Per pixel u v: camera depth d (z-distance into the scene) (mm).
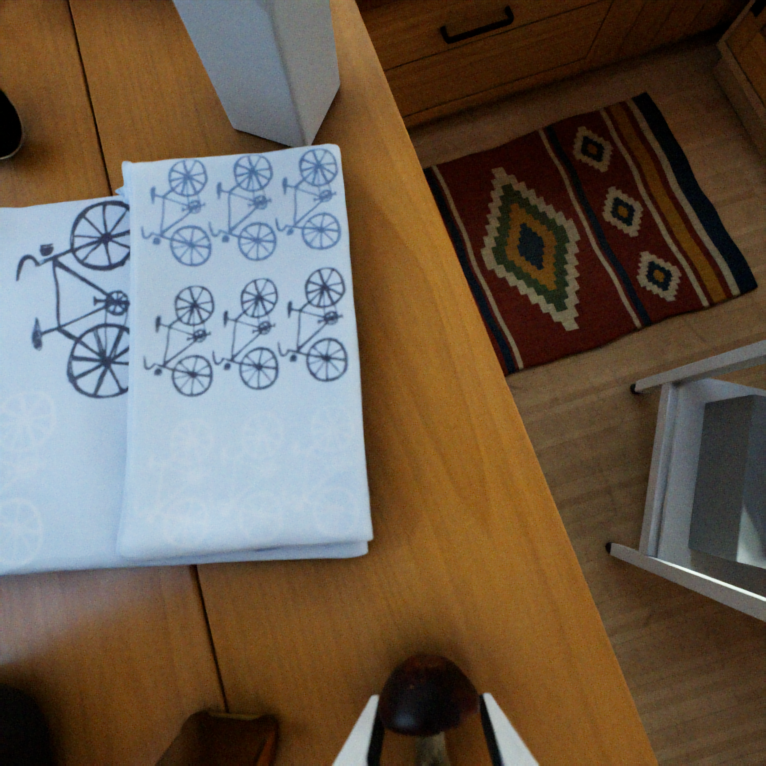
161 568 151
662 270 928
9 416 152
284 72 141
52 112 190
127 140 185
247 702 141
